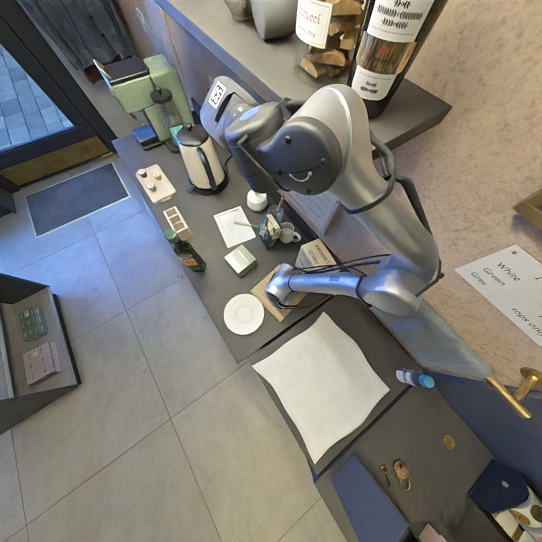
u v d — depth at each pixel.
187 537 1.087
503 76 0.212
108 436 1.252
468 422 0.549
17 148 1.783
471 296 0.370
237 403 1.328
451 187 0.305
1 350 1.036
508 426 0.439
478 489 0.496
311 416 0.559
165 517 1.115
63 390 1.203
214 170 0.789
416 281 0.248
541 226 0.235
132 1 1.036
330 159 0.145
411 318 0.424
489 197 0.274
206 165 0.686
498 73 0.214
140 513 1.120
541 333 0.306
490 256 0.308
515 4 0.186
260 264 0.742
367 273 0.601
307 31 0.224
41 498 1.139
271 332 0.649
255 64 0.288
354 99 0.151
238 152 0.196
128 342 1.466
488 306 0.354
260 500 1.147
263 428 1.277
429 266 0.216
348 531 0.476
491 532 0.478
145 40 1.213
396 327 0.471
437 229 0.356
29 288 1.440
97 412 1.299
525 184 0.240
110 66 0.758
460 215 0.315
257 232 0.773
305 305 0.685
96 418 1.287
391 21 0.164
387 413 0.568
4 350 1.047
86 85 1.640
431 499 0.499
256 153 0.190
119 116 1.909
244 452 1.229
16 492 1.147
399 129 0.235
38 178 2.020
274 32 0.295
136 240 1.798
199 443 1.244
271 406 1.323
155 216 0.820
